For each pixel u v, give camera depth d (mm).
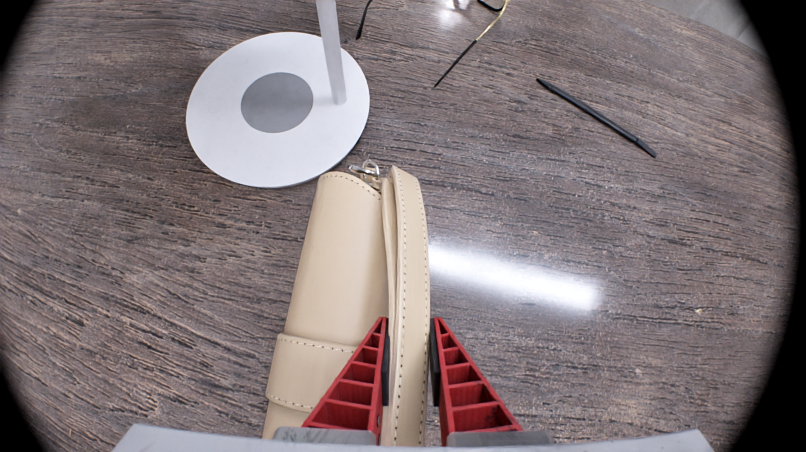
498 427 89
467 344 304
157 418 278
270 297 314
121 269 319
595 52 413
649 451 58
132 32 415
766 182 361
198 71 393
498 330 308
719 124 385
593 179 356
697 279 324
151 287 314
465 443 81
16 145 362
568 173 358
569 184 354
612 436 279
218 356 297
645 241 336
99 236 329
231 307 310
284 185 331
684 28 436
